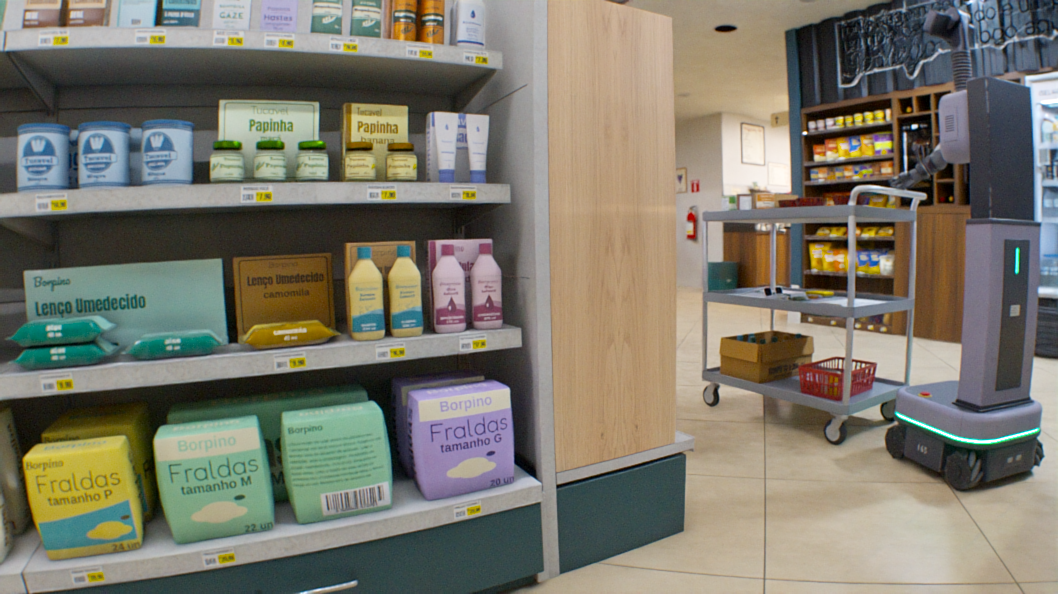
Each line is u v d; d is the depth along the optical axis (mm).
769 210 2231
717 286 8331
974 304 1588
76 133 847
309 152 1009
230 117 979
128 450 824
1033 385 2688
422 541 1058
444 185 1138
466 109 1531
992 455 1529
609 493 1334
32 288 794
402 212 1432
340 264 1358
